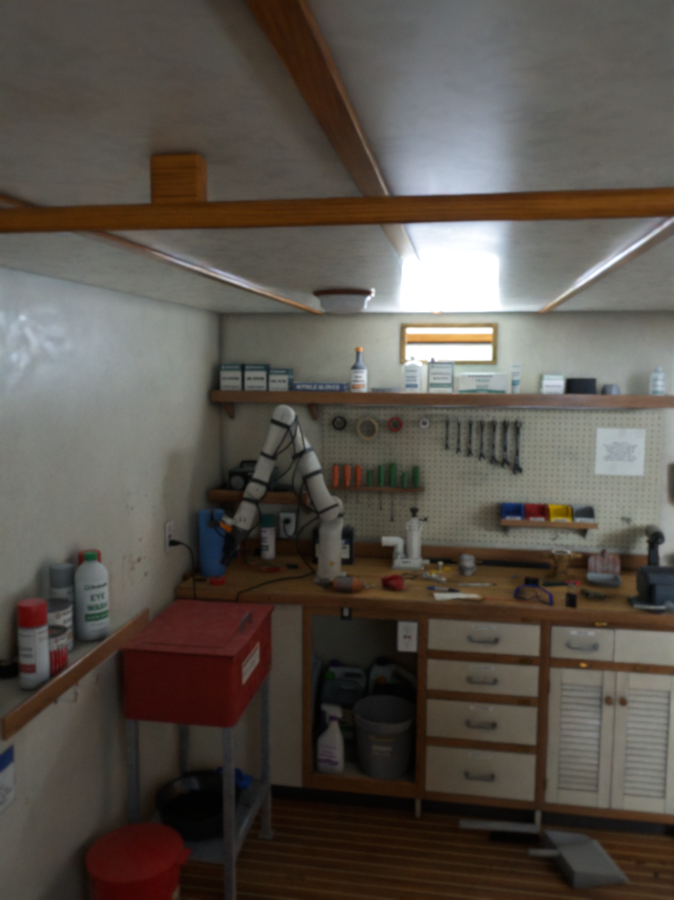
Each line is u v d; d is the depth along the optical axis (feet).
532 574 10.577
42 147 2.670
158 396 9.233
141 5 1.605
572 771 9.399
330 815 9.877
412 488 11.023
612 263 5.400
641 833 9.531
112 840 7.350
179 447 9.957
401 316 11.032
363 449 11.250
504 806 9.564
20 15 1.654
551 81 2.023
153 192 2.755
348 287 7.516
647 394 10.586
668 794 9.210
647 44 1.787
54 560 6.949
